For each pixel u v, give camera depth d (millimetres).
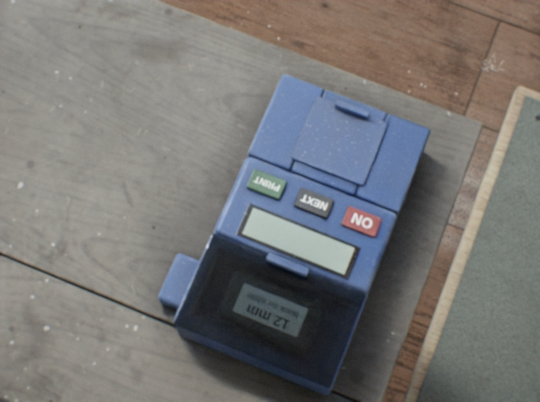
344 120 750
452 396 1164
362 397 724
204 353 732
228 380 727
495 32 1782
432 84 1748
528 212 1233
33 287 746
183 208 766
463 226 1670
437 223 764
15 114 789
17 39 809
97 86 797
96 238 758
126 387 724
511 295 1201
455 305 1197
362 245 723
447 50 1768
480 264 1212
